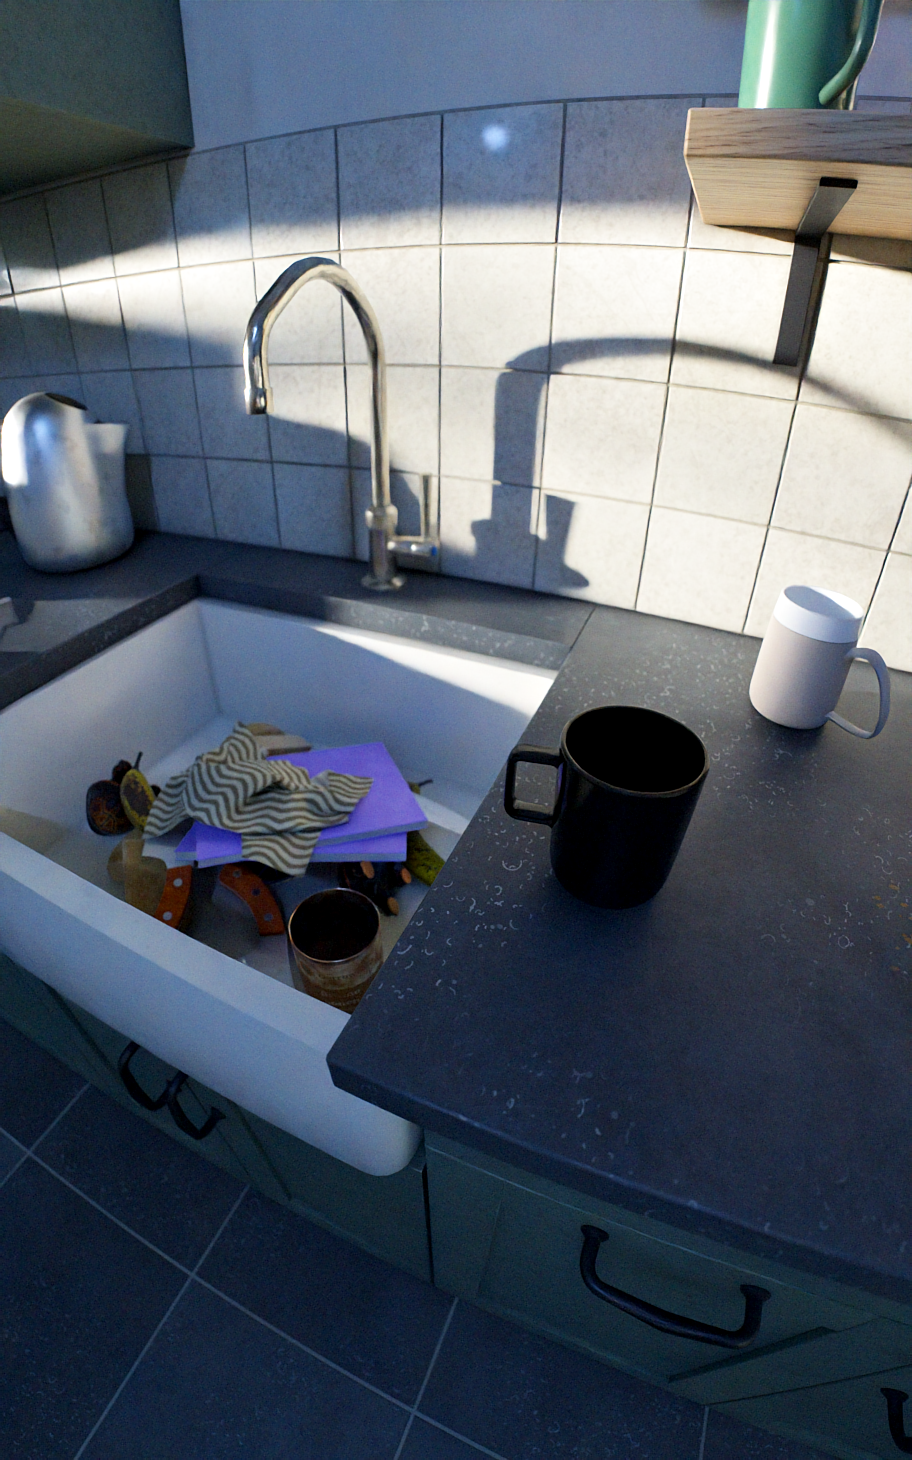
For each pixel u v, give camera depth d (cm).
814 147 29.3
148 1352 72.2
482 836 42.3
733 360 56.1
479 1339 76.2
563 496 70.6
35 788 64.7
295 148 60.0
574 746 37.5
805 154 29.6
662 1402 69.2
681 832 33.6
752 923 36.0
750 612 68.7
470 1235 51.3
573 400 64.5
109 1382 68.7
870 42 26.4
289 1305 78.9
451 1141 38.5
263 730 79.6
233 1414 67.2
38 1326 73.0
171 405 85.0
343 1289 81.2
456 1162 40.6
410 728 79.1
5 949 56.7
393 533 75.2
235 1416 67.1
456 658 70.9
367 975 49.3
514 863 40.3
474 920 36.3
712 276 52.9
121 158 65.8
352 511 83.3
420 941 35.0
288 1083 38.4
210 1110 64.1
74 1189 89.6
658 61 45.5
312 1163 61.5
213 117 61.8
